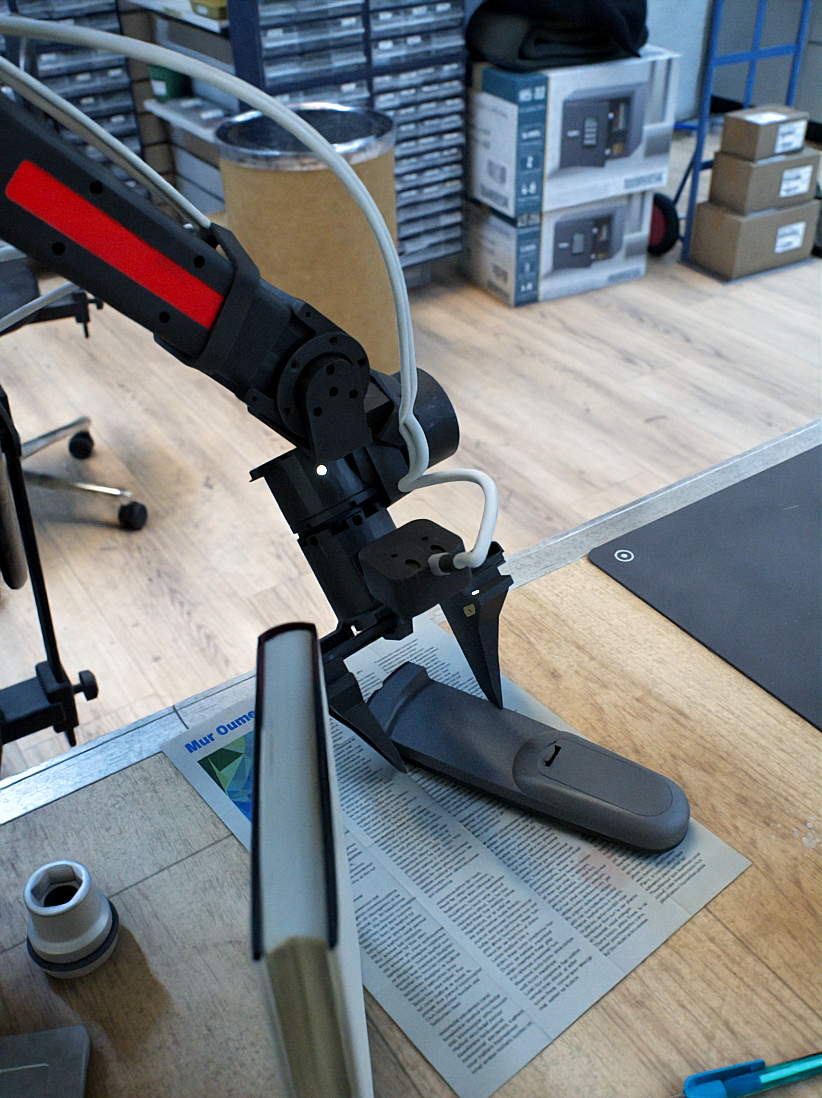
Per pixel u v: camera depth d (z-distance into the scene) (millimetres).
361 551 570
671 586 785
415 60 2780
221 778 649
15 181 423
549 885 581
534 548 832
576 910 568
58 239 443
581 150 2940
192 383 2839
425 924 563
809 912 564
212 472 2476
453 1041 511
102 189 445
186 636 2008
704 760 652
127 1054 511
